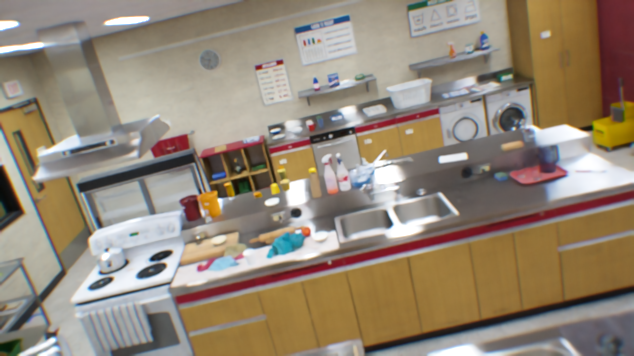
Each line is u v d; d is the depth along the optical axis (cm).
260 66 704.2
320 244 352.5
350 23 692.3
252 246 375.8
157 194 755.3
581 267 354.6
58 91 702.8
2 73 615.6
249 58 701.3
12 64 641.6
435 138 682.7
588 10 643.3
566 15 643.9
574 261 352.8
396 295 354.4
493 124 683.5
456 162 400.1
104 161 349.8
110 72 698.3
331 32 694.7
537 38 651.0
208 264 356.5
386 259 347.1
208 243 389.3
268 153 737.6
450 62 716.0
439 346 363.0
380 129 677.0
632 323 213.7
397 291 353.5
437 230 338.2
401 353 365.3
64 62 361.2
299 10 685.1
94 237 407.5
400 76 718.7
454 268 350.1
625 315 219.1
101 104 371.5
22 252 572.7
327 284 349.2
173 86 708.1
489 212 339.2
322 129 674.7
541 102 677.1
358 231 391.4
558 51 657.4
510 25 699.1
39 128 669.5
